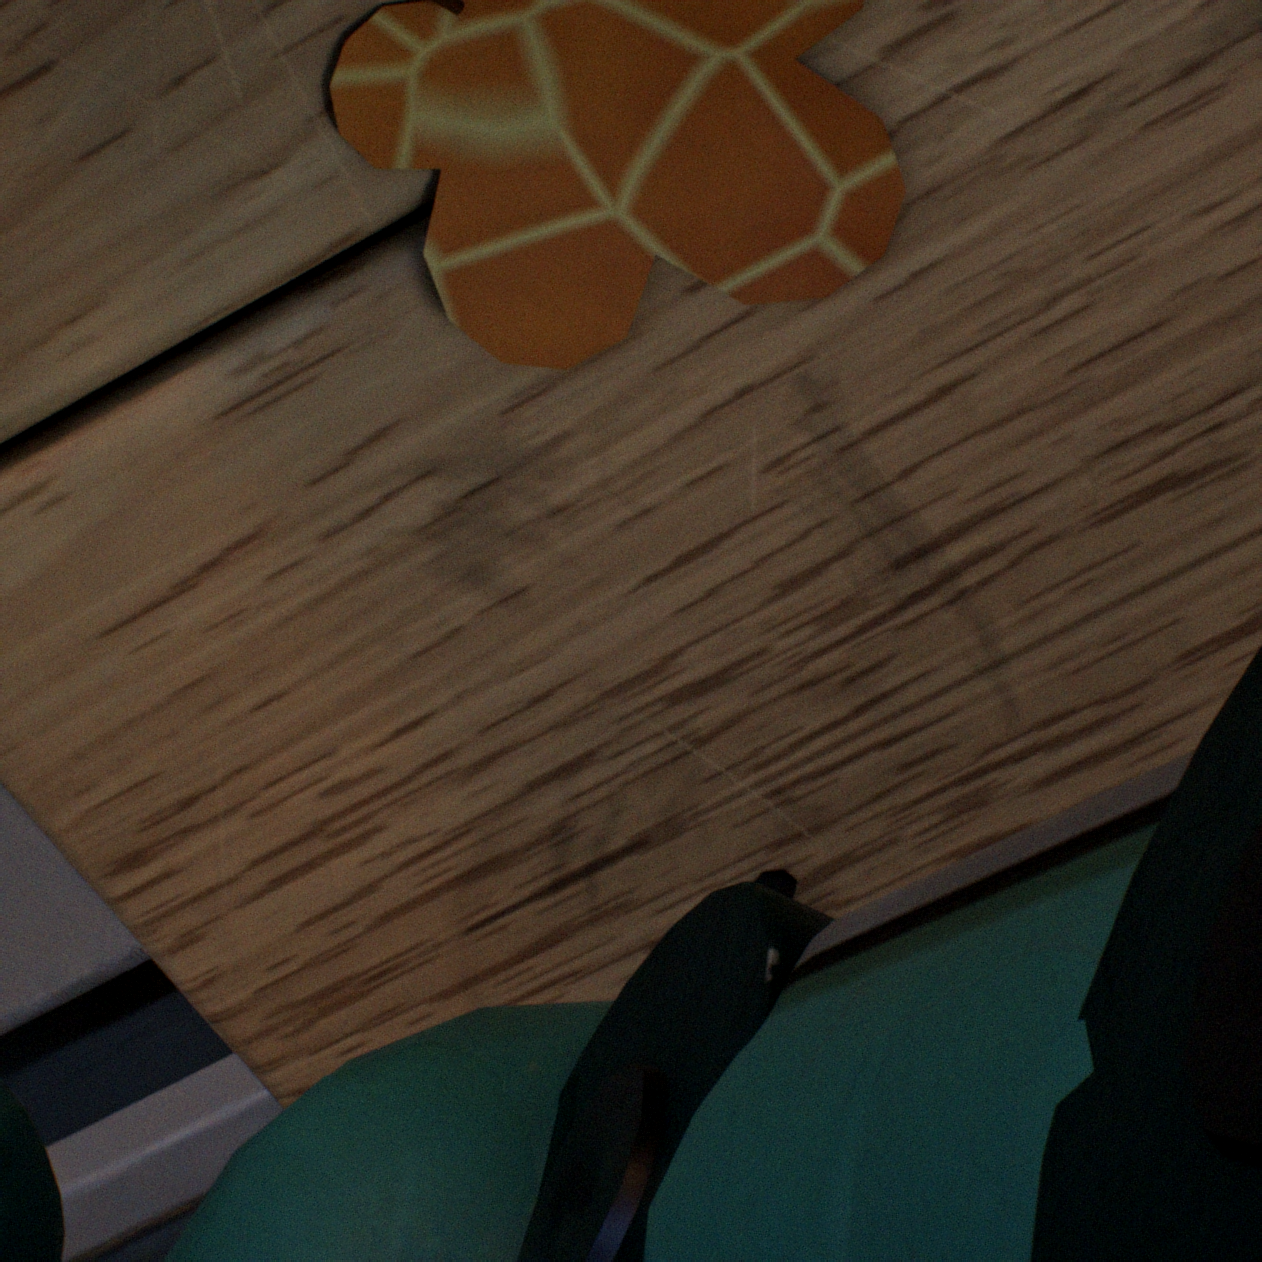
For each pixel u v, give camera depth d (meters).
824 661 0.302
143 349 0.280
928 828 0.313
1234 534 0.298
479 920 0.315
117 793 0.304
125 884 0.310
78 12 0.263
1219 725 0.055
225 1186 0.089
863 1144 0.061
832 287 0.278
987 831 0.314
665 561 0.295
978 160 0.276
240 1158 0.089
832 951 0.072
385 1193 0.085
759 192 0.274
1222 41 0.272
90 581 0.292
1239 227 0.281
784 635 0.300
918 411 0.289
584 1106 0.084
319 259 0.277
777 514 0.293
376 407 0.285
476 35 0.266
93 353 0.279
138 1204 0.705
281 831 0.308
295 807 0.306
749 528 0.294
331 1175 0.085
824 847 0.313
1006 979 0.059
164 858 0.308
